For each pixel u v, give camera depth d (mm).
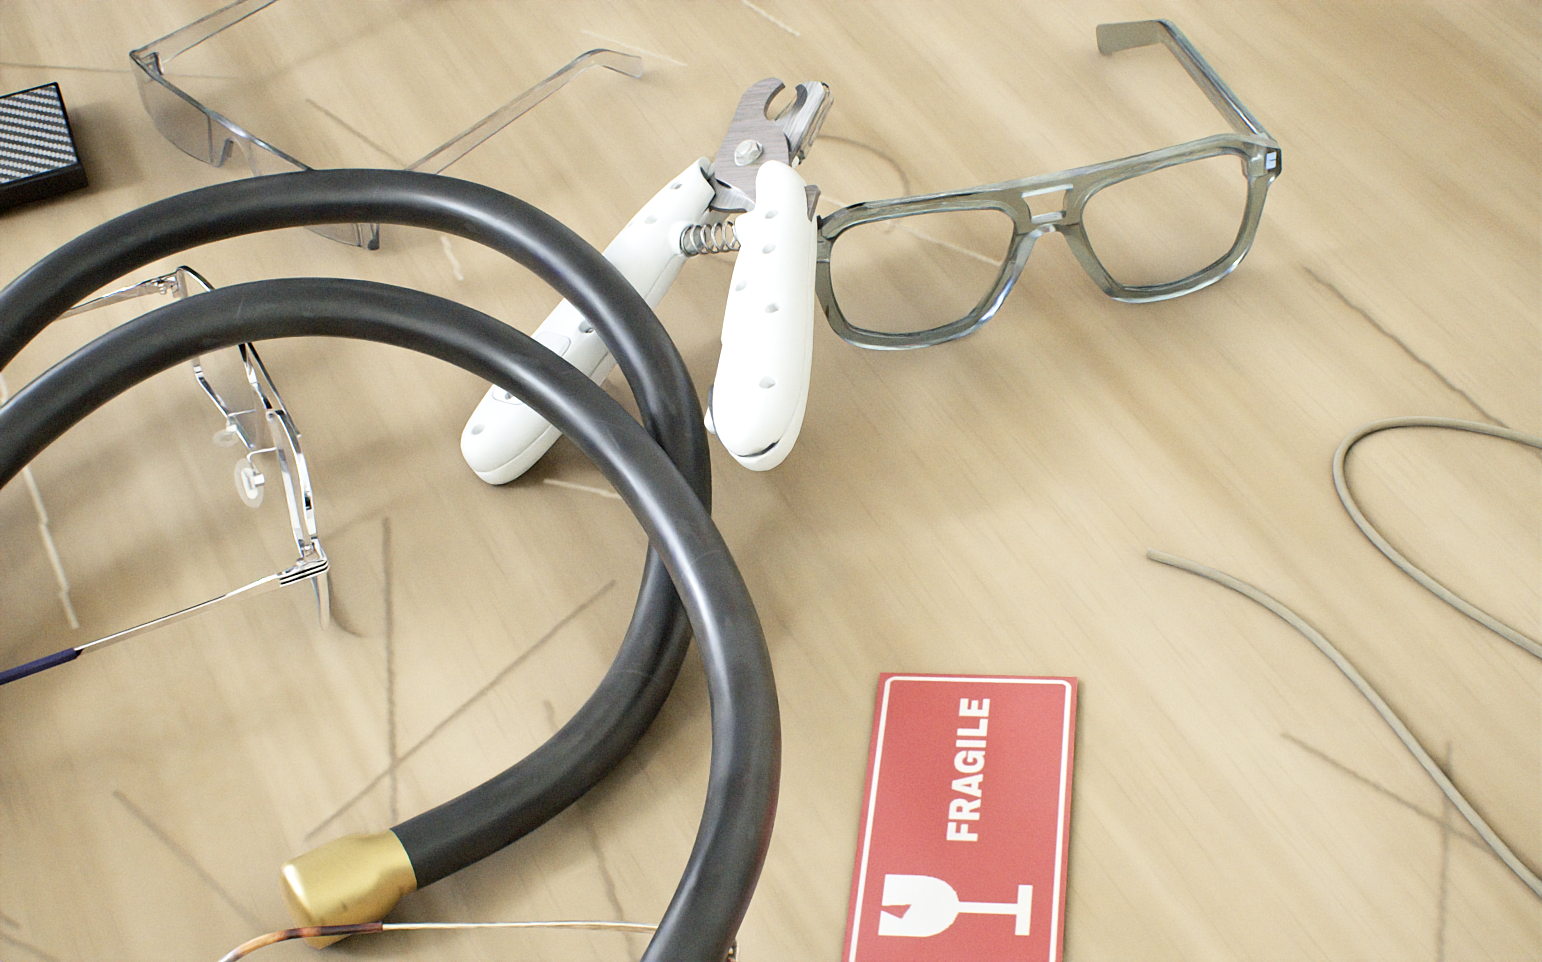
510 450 792
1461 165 886
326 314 777
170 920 686
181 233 828
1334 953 647
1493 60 930
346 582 777
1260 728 704
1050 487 783
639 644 721
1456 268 844
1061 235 875
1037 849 677
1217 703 712
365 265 894
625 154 931
